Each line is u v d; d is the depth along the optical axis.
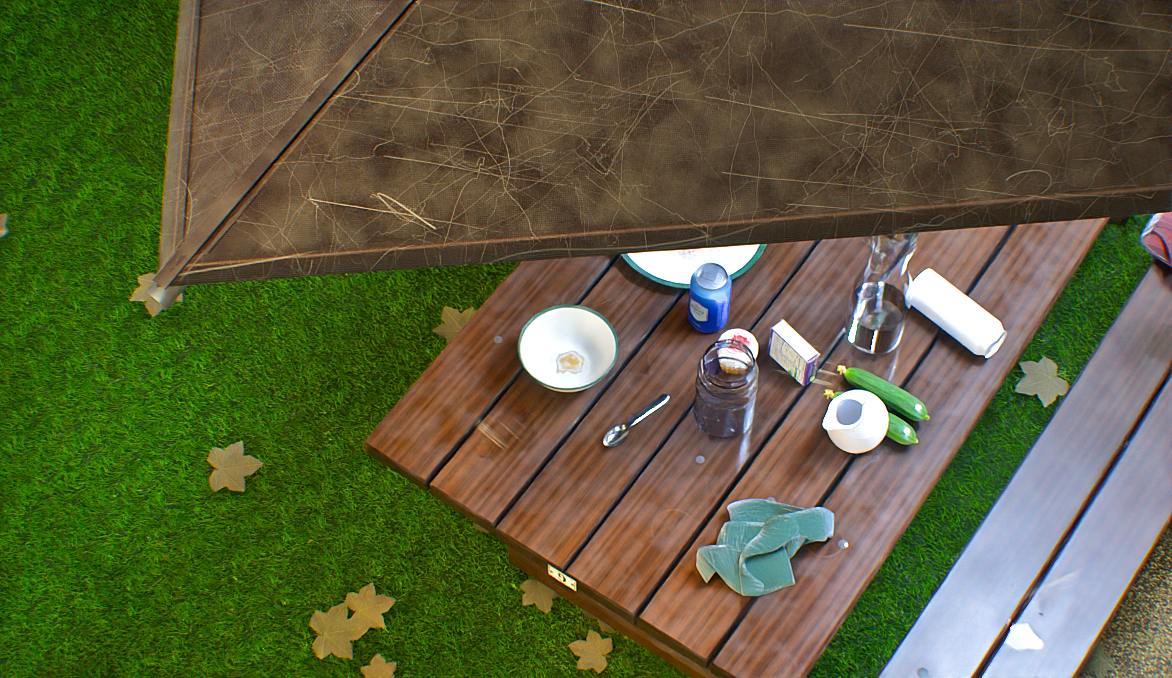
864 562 2.765
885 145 1.704
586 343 2.955
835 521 2.802
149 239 4.029
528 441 2.876
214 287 3.966
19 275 3.974
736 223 1.682
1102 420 3.257
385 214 1.664
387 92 1.683
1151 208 1.690
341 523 3.658
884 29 1.725
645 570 2.757
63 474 3.714
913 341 2.979
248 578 3.592
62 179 4.122
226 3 1.808
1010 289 3.035
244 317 3.924
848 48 1.720
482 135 1.683
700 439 2.879
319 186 1.663
